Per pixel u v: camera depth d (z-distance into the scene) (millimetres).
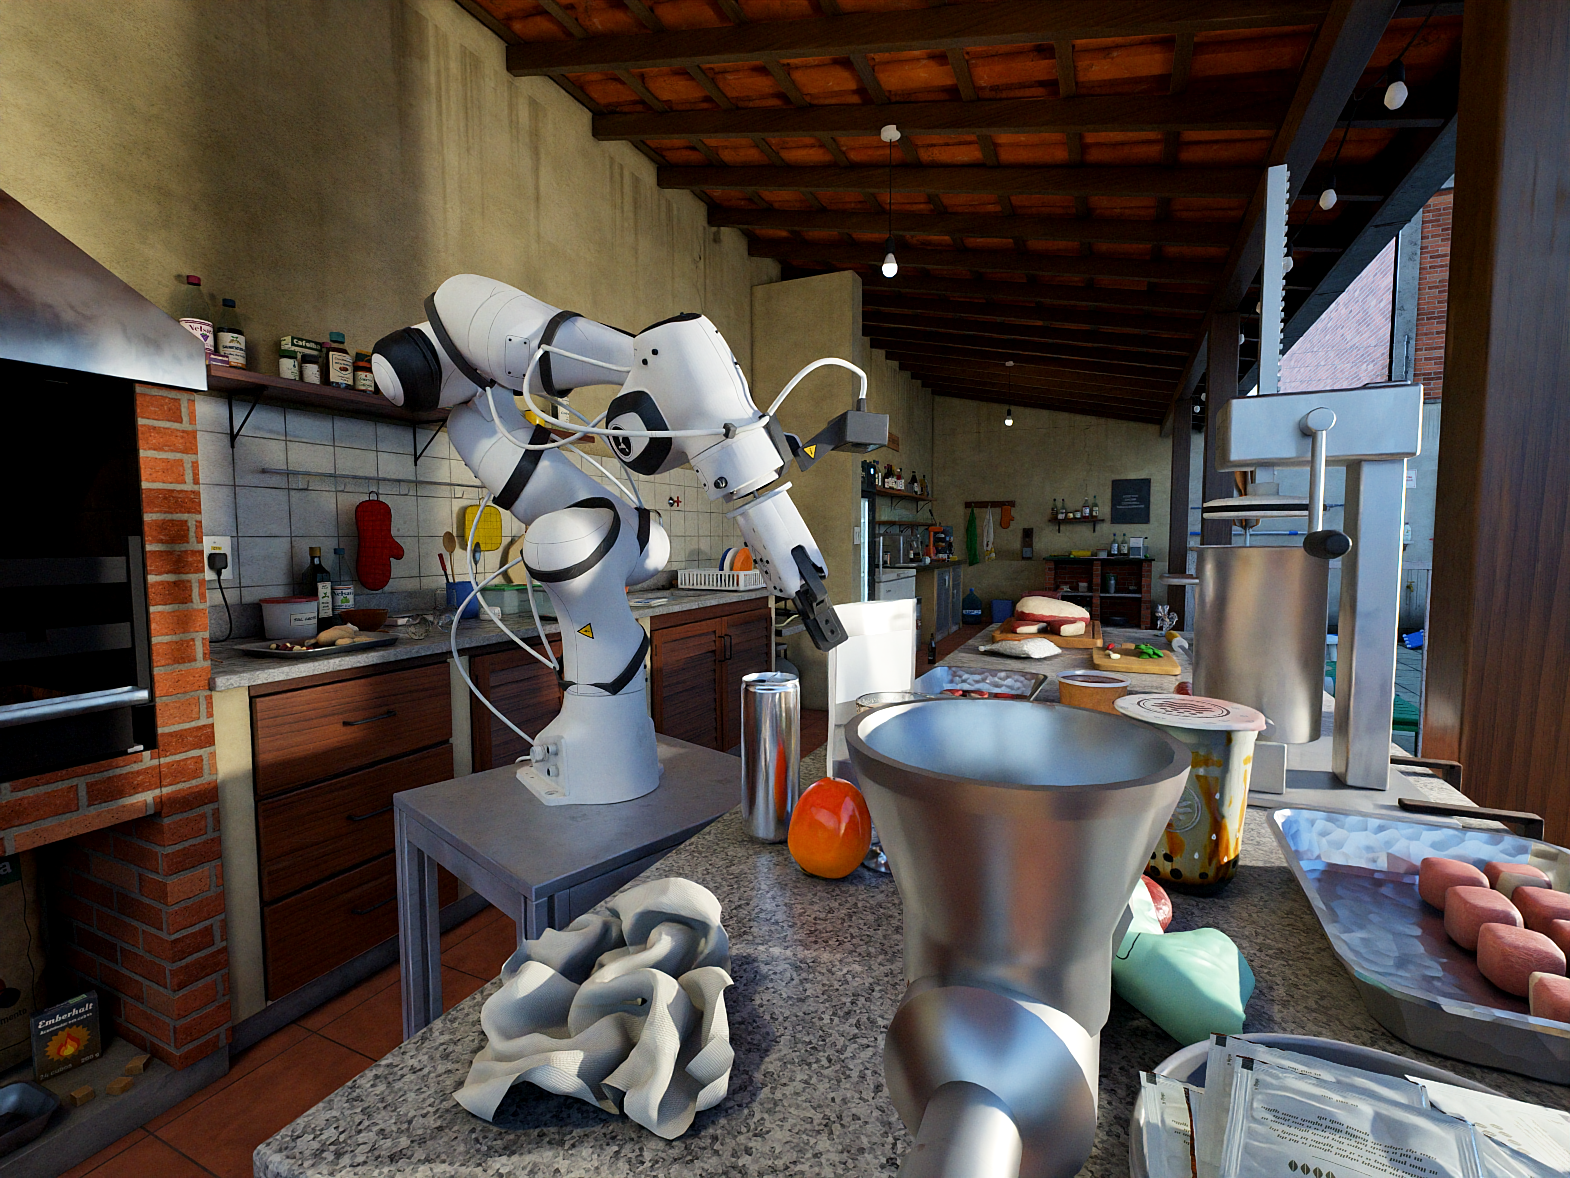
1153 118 2464
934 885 225
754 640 3827
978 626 9357
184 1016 1488
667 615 3094
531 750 990
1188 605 7369
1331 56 1788
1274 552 784
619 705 943
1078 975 225
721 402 673
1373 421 749
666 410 689
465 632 2206
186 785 1481
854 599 4861
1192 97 2412
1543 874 537
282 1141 347
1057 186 3093
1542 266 908
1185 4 1953
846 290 4685
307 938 1713
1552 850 564
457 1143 345
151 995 1512
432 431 2685
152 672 1425
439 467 2717
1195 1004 374
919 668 6403
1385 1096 281
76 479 1503
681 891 476
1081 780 279
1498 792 959
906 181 3365
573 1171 330
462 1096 360
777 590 728
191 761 1488
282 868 1658
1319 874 613
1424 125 2194
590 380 873
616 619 927
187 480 1469
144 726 1448
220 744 1553
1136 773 257
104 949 1589
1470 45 999
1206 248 3718
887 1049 235
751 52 2502
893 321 6145
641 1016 412
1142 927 469
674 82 3060
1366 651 784
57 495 1543
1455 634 996
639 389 705
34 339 1235
